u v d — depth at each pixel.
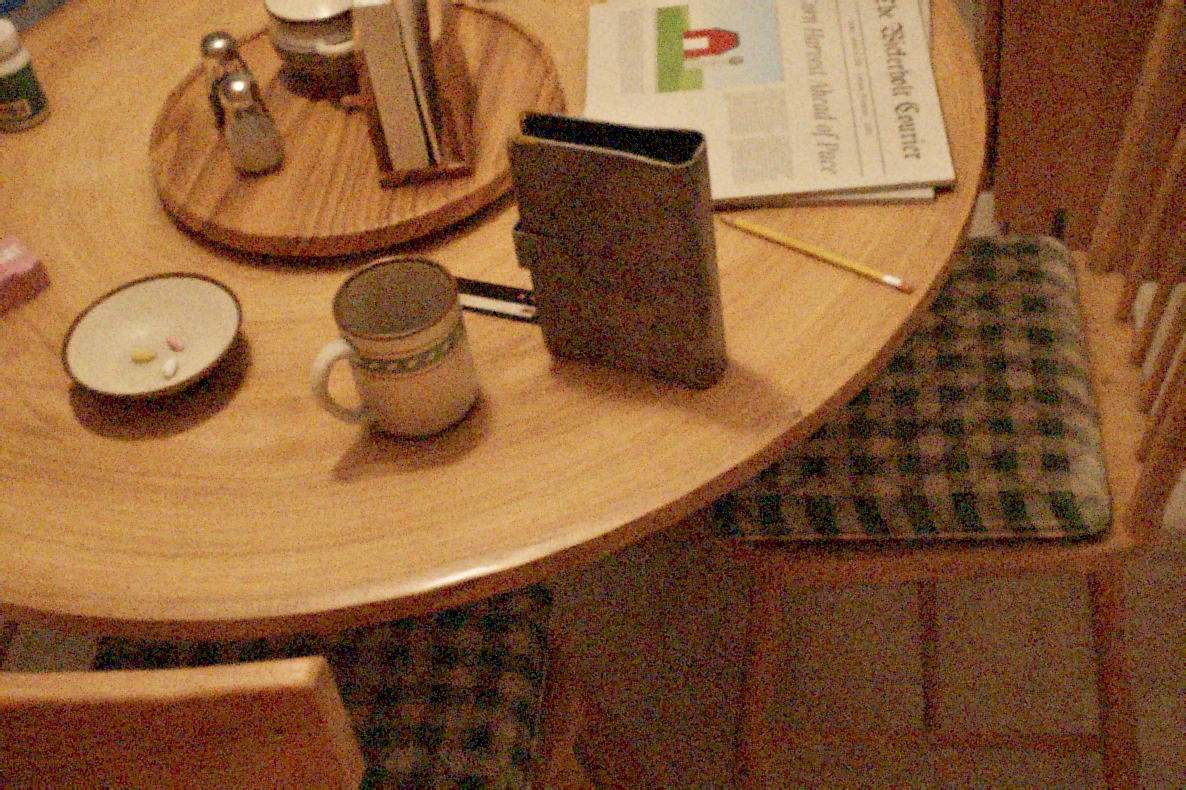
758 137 1.374
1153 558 1.992
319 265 1.348
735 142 1.373
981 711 1.873
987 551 1.453
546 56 1.457
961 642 1.941
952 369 1.561
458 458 1.180
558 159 1.107
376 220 1.334
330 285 1.329
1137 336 1.619
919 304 1.238
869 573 1.467
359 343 1.138
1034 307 1.609
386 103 1.310
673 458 1.156
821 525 1.466
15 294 1.354
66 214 1.437
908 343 1.592
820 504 1.474
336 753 0.853
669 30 1.499
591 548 1.120
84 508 1.189
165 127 1.461
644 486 1.141
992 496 1.454
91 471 1.215
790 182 1.328
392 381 1.154
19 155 1.508
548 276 1.186
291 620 1.104
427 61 1.369
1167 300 1.529
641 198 1.100
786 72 1.433
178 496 1.187
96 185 1.462
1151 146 1.586
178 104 1.484
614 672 1.970
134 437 1.234
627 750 1.780
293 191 1.374
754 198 1.325
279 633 1.112
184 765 0.858
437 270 1.177
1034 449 1.482
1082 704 1.864
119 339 1.290
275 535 1.150
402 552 1.125
